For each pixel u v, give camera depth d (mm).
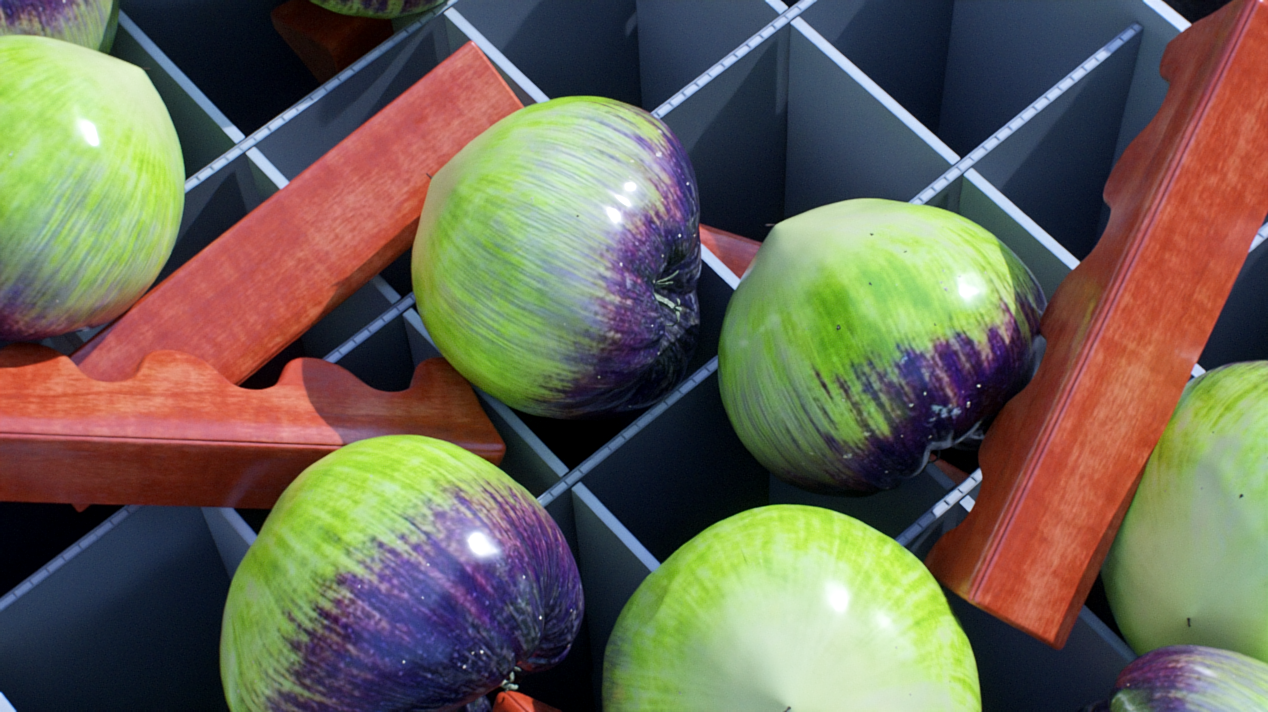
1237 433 590
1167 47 634
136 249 629
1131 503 608
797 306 613
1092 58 718
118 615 685
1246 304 720
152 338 654
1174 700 554
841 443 615
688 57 798
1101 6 735
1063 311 612
